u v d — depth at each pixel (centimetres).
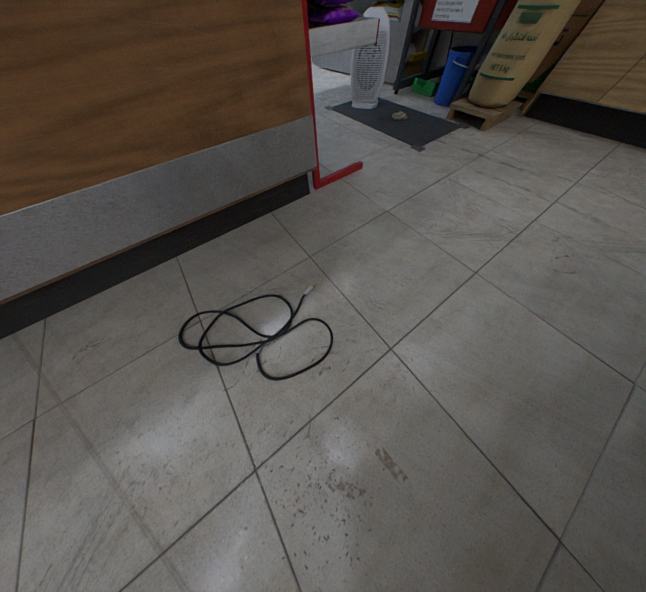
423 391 31.7
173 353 36.6
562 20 57.7
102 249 36.3
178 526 24.8
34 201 27.1
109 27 21.1
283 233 52.9
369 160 72.1
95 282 42.3
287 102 36.9
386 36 77.0
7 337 39.6
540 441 27.9
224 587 22.1
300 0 28.1
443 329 37.1
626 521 23.6
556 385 31.5
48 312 41.0
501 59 67.2
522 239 48.5
